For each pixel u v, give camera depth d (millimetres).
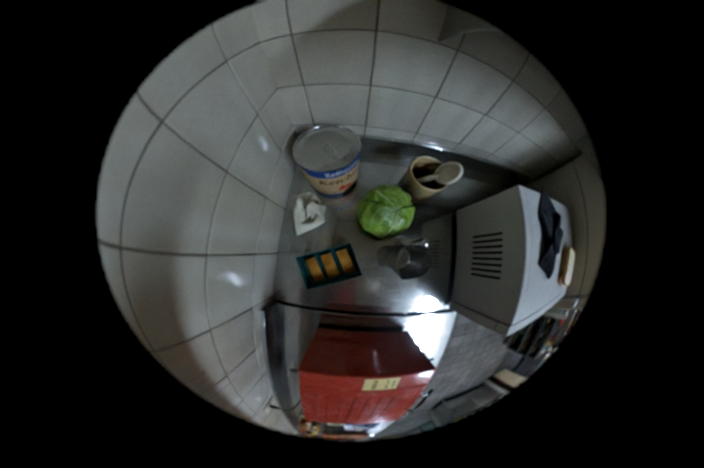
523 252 192
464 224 415
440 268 437
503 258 244
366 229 395
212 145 167
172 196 117
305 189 497
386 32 126
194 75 69
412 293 419
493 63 108
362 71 234
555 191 302
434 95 266
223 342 164
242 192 268
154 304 62
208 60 69
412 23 88
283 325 388
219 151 186
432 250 452
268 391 209
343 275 433
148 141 60
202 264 171
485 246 311
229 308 216
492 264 273
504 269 232
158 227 97
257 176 311
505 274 225
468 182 512
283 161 423
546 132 189
